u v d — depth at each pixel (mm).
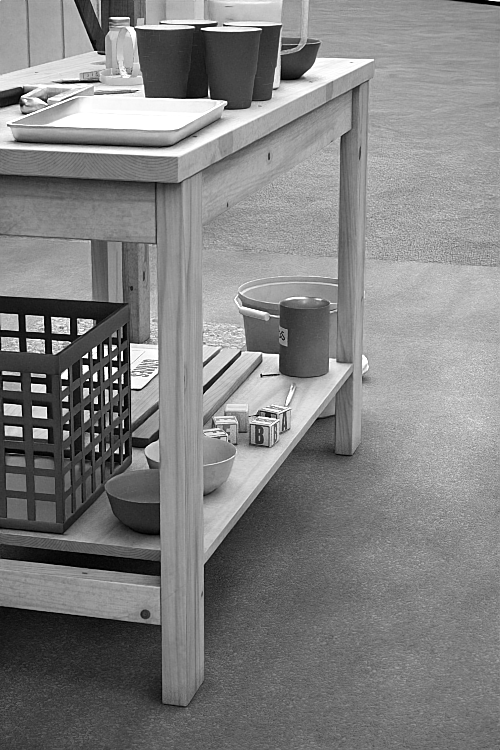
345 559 2946
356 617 2713
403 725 2365
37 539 2509
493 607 2752
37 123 2374
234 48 2569
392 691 2465
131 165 2181
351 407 3451
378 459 3459
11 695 2450
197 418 2352
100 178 2198
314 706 2419
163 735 2336
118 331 2695
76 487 2554
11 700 2435
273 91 2837
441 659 2567
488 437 3599
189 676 2414
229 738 2328
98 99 2554
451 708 2415
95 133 2236
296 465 3422
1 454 2500
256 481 2743
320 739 2326
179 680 2405
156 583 2387
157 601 2382
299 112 2780
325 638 2637
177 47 2608
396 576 2874
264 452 2883
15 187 2268
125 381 2774
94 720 2377
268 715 2393
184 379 2278
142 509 2470
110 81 2916
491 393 3910
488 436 3605
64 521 2511
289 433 2983
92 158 2193
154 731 2347
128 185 2224
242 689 2469
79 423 2816
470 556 2961
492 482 3328
